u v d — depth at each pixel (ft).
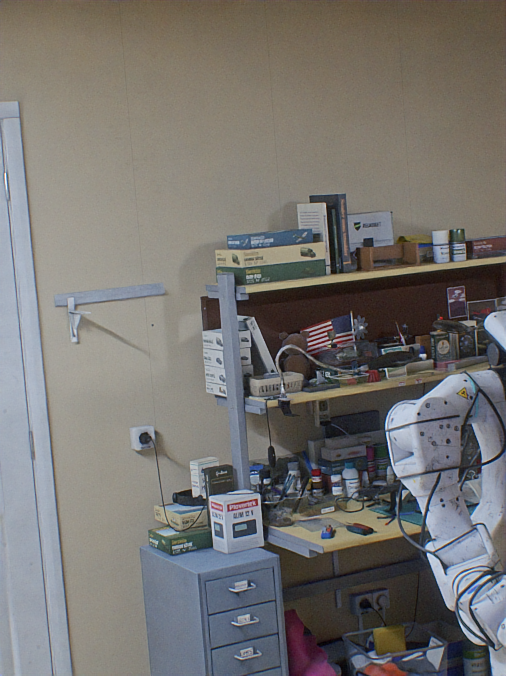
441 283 17.625
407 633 17.576
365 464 16.730
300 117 16.641
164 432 16.084
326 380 15.673
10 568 15.366
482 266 17.872
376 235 16.450
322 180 16.820
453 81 17.573
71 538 15.653
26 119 15.158
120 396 15.819
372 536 14.532
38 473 15.403
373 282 17.181
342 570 17.246
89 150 15.495
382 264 16.529
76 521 15.668
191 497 15.715
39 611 15.540
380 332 17.265
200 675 14.562
